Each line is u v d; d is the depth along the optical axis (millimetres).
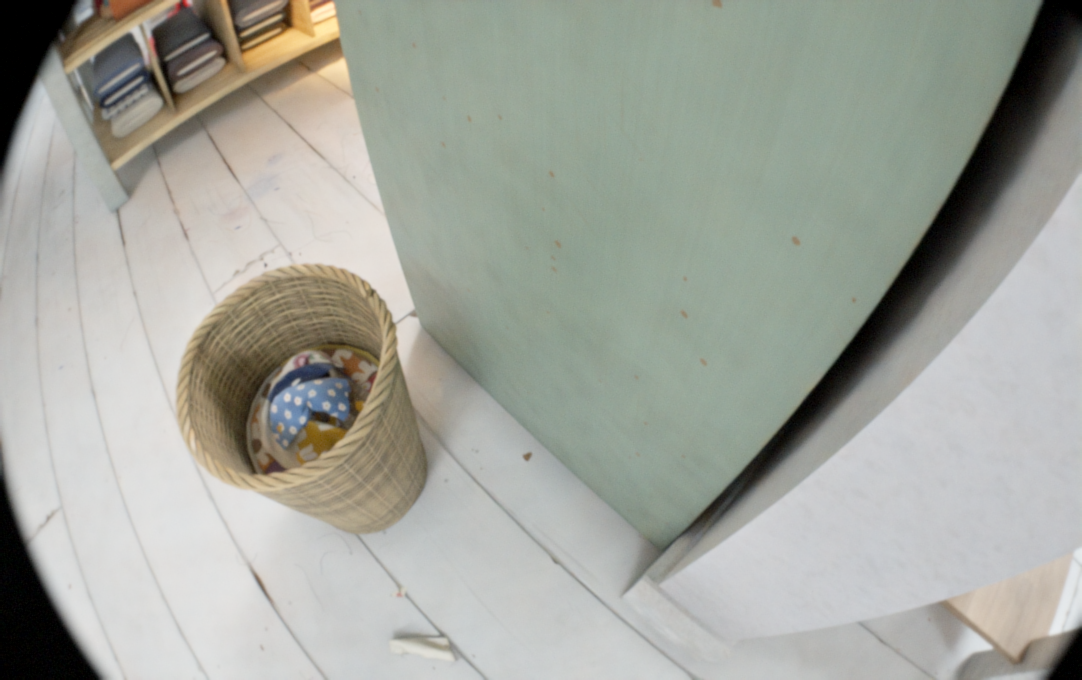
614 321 381
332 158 1099
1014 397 107
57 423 661
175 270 898
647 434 455
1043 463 105
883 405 157
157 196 1046
